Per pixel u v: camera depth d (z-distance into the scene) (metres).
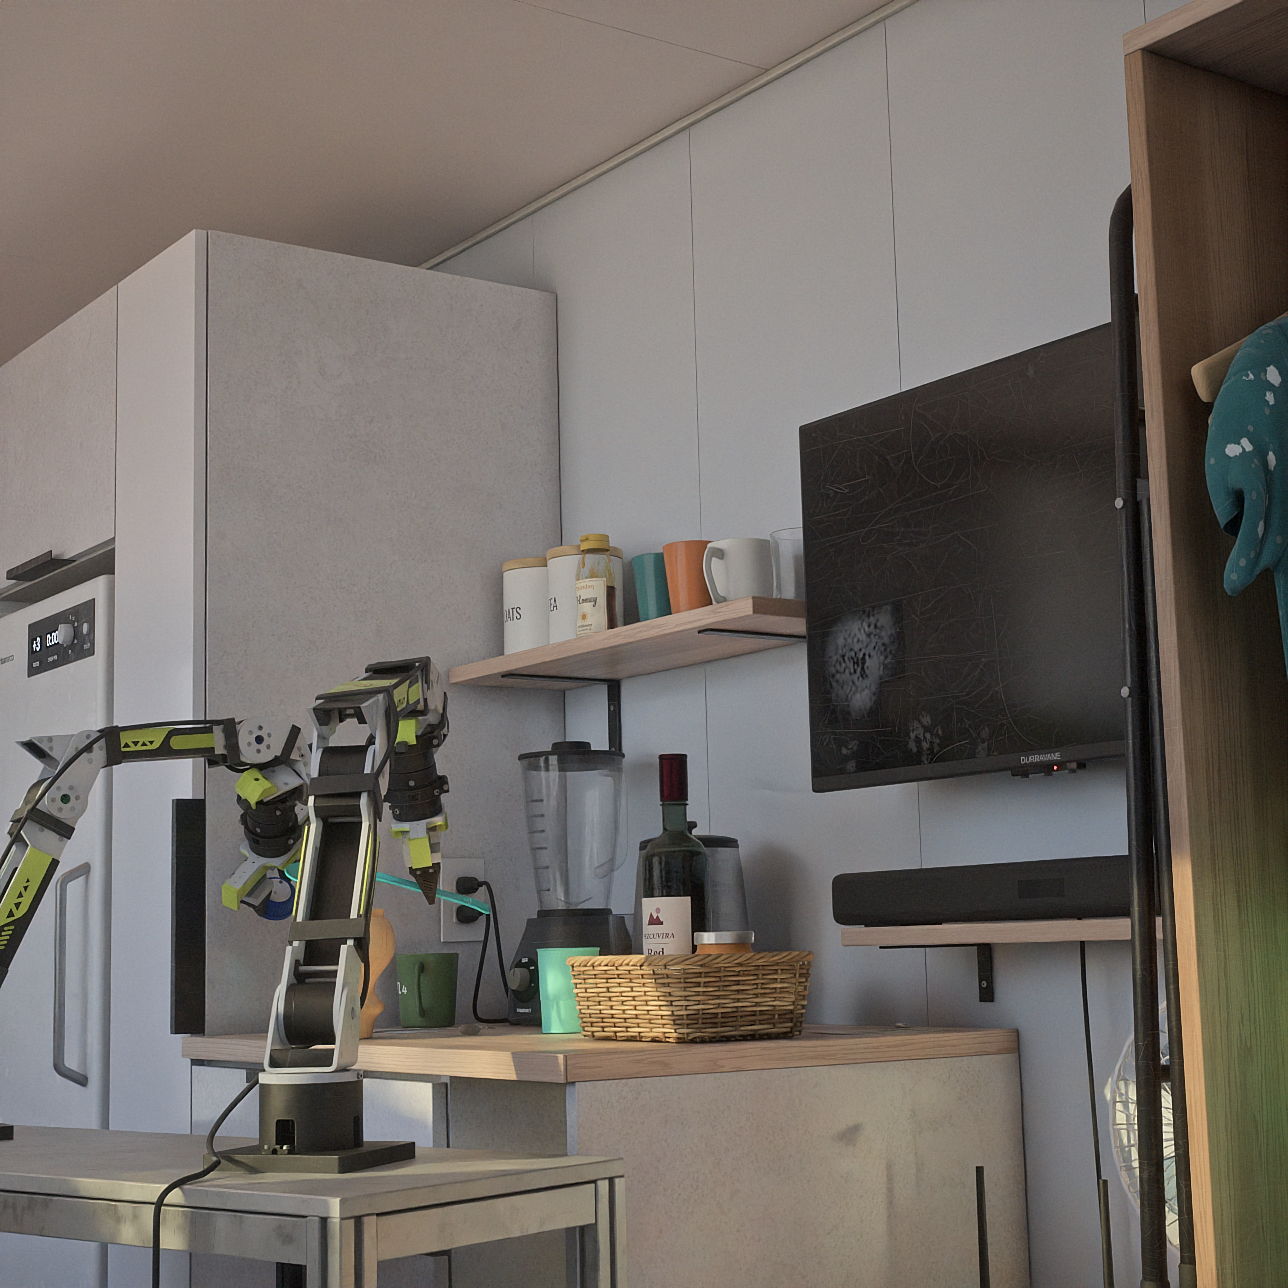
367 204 3.243
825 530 2.408
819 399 2.672
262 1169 1.867
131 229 3.328
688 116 2.923
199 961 2.732
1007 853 2.354
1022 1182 2.296
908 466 2.300
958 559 2.227
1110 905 2.017
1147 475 2.021
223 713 2.796
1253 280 1.638
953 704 2.219
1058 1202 2.261
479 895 2.974
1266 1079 1.526
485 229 3.360
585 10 2.593
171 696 2.832
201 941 2.737
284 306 2.927
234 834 2.782
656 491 2.951
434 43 2.676
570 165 3.103
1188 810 1.516
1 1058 3.268
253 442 2.873
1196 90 1.628
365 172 3.110
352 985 1.967
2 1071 3.260
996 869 2.144
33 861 2.377
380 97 2.840
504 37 2.664
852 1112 2.174
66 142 2.969
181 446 2.857
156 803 2.851
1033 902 2.098
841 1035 2.252
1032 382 2.154
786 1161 2.117
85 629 3.069
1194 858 1.513
